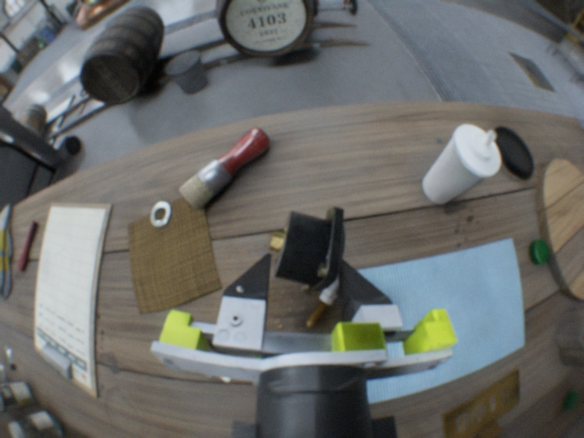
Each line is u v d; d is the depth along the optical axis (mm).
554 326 173
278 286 243
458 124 285
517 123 279
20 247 305
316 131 298
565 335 144
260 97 1470
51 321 241
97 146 1557
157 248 267
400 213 255
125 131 1550
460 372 184
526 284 204
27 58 4684
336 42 1560
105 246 278
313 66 1533
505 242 223
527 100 1331
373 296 137
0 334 238
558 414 111
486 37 1672
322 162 283
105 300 253
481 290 211
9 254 292
